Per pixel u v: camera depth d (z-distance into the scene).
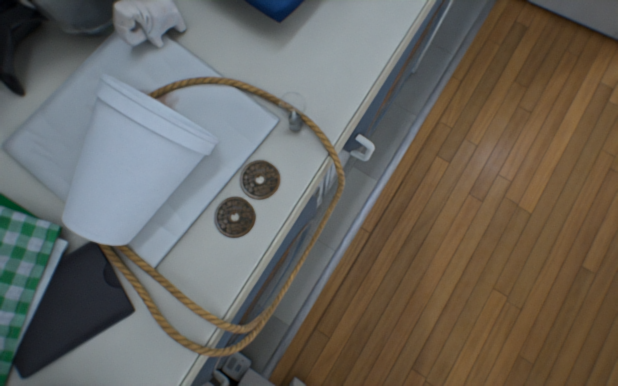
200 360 0.274
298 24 0.328
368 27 0.326
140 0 0.286
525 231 1.203
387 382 1.117
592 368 1.120
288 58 0.321
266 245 0.289
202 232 0.292
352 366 1.127
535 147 1.259
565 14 1.330
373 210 1.221
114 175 0.228
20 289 0.269
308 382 1.119
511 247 1.193
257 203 0.296
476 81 1.309
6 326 0.265
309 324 1.152
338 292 1.171
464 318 1.151
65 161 0.300
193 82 0.308
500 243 1.196
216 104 0.310
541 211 1.215
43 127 0.306
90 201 0.232
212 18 0.330
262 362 1.132
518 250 1.191
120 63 0.317
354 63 0.320
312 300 1.164
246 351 1.139
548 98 1.294
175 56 0.319
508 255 1.188
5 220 0.276
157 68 0.316
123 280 0.285
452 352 1.132
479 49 1.333
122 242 0.258
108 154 0.224
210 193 0.294
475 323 1.148
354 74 0.317
